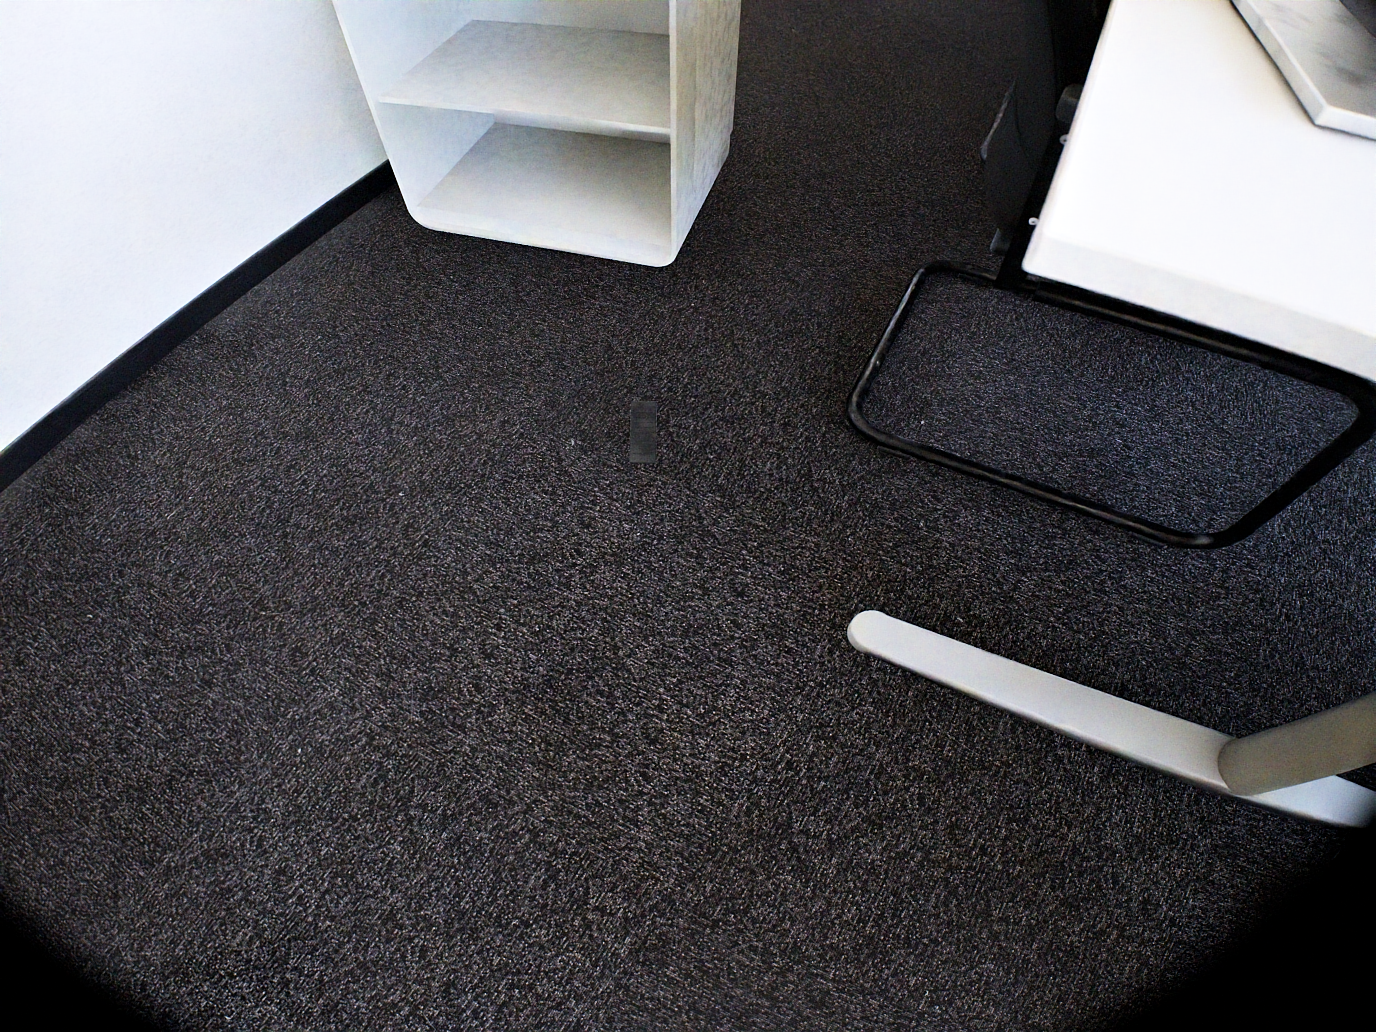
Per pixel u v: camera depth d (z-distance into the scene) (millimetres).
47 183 964
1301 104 393
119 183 1059
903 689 857
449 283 1353
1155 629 884
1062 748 800
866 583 947
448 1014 652
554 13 1349
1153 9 478
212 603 956
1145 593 916
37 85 890
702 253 1382
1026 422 1103
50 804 781
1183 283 299
